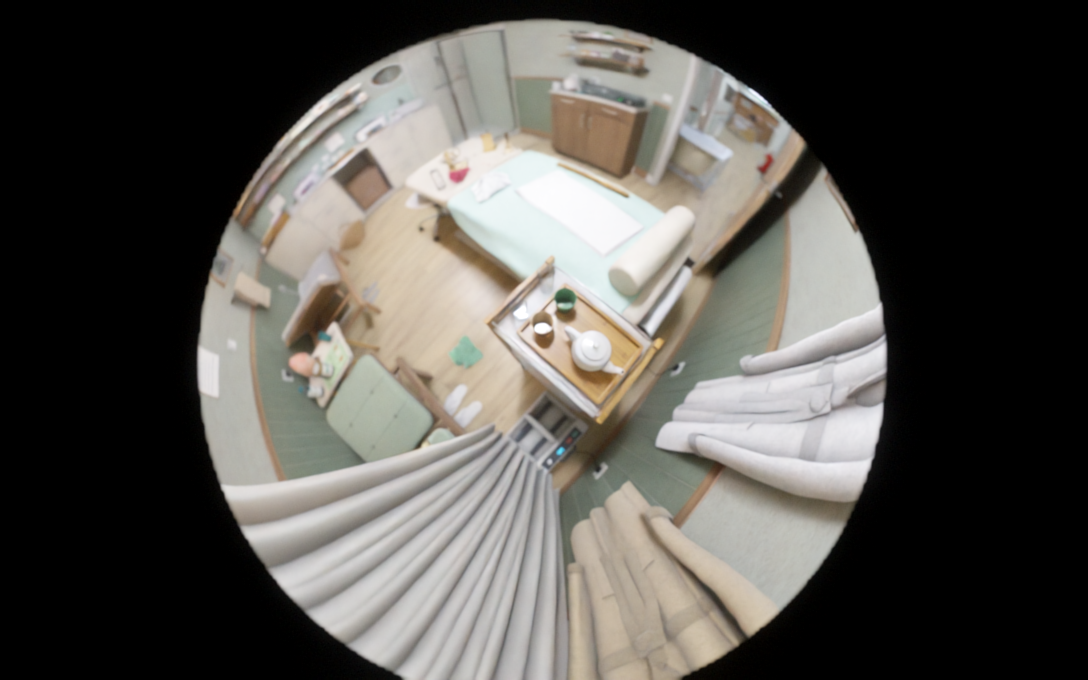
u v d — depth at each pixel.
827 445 0.118
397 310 1.546
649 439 0.816
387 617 0.087
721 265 1.455
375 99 0.695
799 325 0.340
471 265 1.581
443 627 0.117
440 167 1.075
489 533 0.377
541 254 0.864
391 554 0.182
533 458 1.235
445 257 1.615
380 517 0.231
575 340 0.588
